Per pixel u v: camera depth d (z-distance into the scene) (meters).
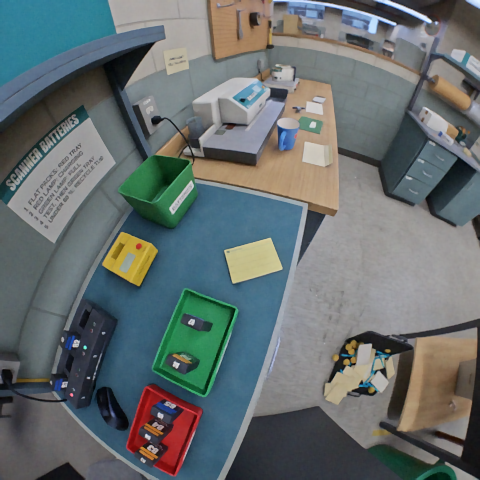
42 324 0.257
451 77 1.255
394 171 1.532
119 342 0.332
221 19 0.499
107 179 0.431
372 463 0.210
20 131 0.136
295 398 0.868
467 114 0.695
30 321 0.219
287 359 1.006
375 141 1.722
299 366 0.978
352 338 0.957
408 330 1.009
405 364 0.877
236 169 0.618
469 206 1.123
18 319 0.183
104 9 0.093
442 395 0.521
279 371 0.968
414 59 1.558
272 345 0.343
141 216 0.521
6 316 0.150
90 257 0.431
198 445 0.220
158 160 0.492
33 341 0.216
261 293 0.400
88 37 0.113
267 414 0.820
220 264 0.437
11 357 0.129
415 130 1.116
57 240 0.309
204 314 0.373
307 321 1.127
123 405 0.251
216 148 0.598
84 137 0.306
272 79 1.088
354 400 0.812
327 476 0.225
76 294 0.386
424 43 1.250
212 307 0.381
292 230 0.483
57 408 0.583
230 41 0.664
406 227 1.496
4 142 0.109
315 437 0.483
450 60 0.438
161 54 0.392
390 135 1.566
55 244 0.304
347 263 1.331
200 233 0.483
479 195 0.950
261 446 0.480
